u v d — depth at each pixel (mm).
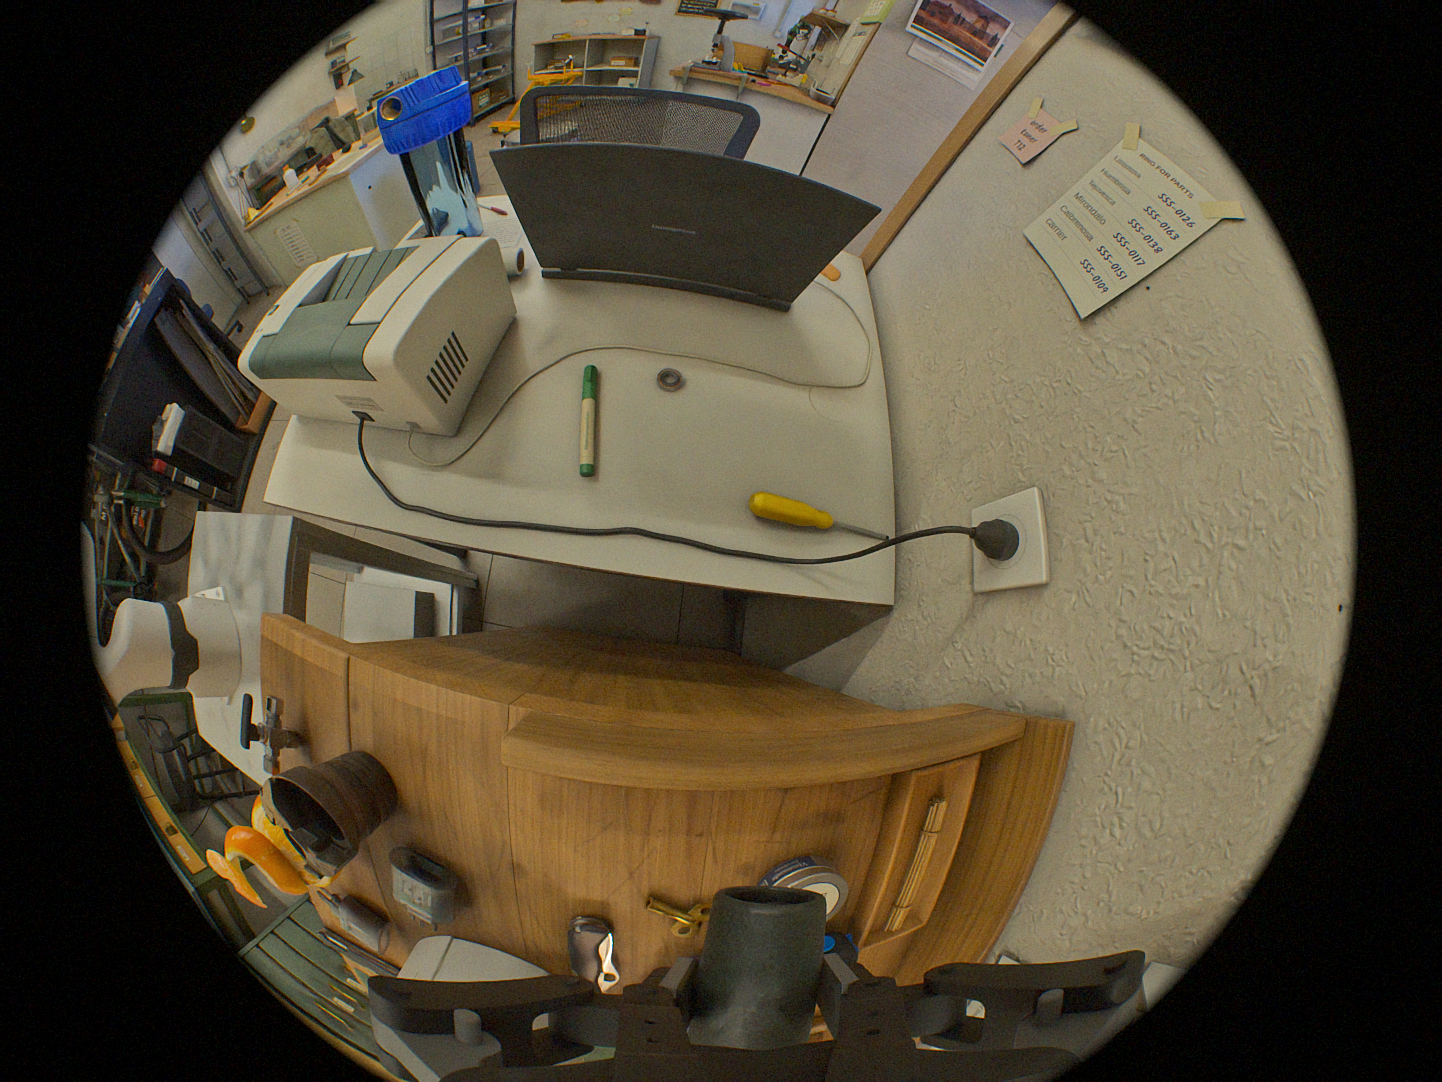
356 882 97
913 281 429
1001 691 250
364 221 599
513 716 173
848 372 479
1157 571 126
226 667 155
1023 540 248
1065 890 98
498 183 1285
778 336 464
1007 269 251
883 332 517
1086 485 194
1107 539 173
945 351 373
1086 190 108
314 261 632
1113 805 104
